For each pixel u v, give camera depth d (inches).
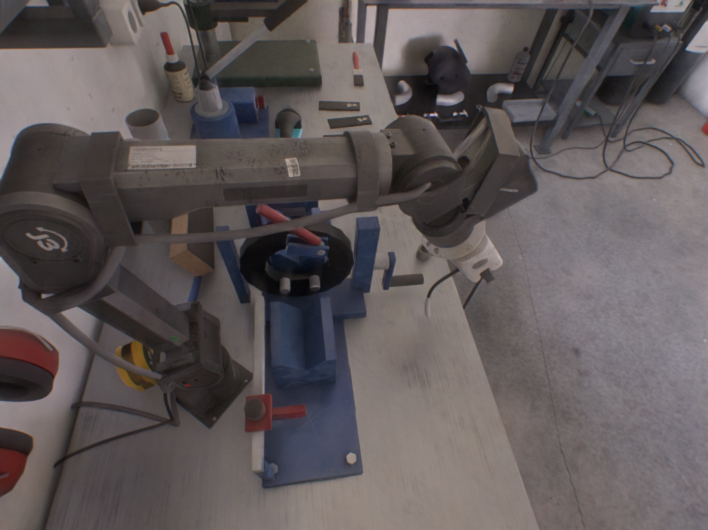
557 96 104.93
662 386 61.27
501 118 12.59
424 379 23.99
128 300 13.51
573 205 85.67
